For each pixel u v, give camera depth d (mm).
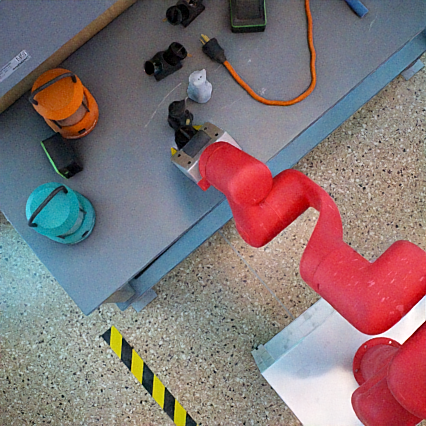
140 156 1502
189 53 1525
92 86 1522
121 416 2245
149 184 1495
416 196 2301
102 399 2252
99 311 2284
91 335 2276
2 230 2320
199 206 1488
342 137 2329
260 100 1501
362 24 1524
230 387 2247
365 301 1004
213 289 2283
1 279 2303
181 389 2250
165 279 2290
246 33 1527
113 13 1515
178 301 2282
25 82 1487
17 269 2305
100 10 1167
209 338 2266
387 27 1522
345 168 2317
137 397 2250
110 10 1492
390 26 1522
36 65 1167
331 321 1595
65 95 1337
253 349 2259
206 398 2245
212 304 2278
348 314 1027
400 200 2301
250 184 1148
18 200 1498
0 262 2309
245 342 2262
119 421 2243
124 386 2255
